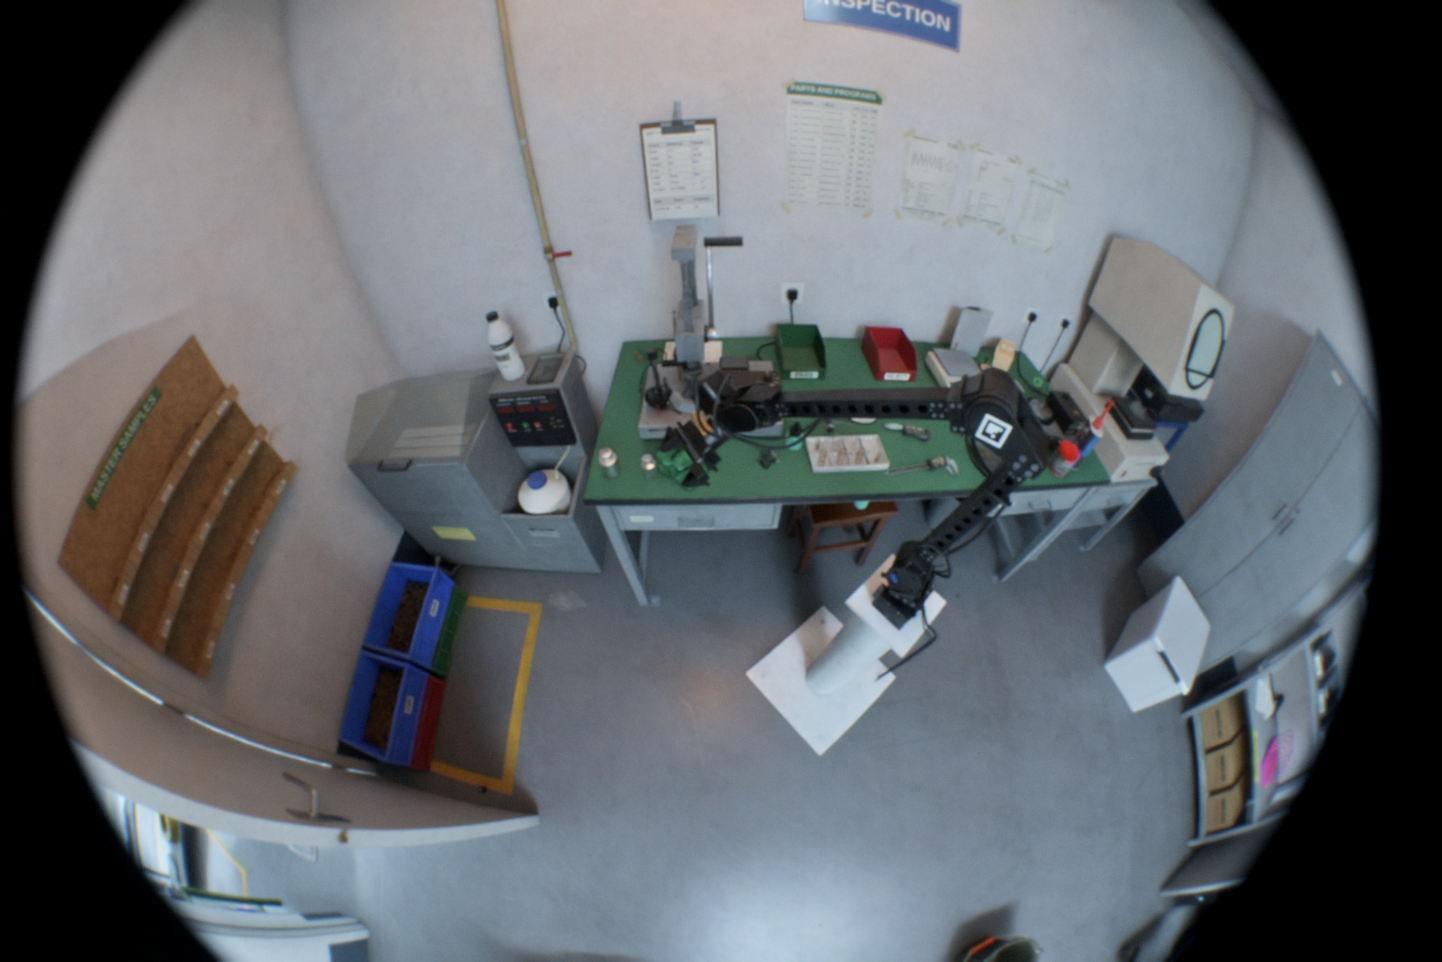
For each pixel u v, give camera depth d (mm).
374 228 1102
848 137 946
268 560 860
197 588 536
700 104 906
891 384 1304
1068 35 429
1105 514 1713
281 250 824
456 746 1250
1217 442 1018
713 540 1867
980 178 958
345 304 1215
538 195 1088
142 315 312
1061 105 653
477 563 1732
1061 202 928
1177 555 1114
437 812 771
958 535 569
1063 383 1403
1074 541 1643
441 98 799
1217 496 858
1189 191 596
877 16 627
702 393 745
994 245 1133
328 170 871
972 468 1048
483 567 1814
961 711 1241
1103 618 1330
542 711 1377
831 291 1367
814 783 1159
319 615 1061
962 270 1234
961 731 1188
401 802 753
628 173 1073
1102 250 1008
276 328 881
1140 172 684
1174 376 750
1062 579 1521
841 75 799
